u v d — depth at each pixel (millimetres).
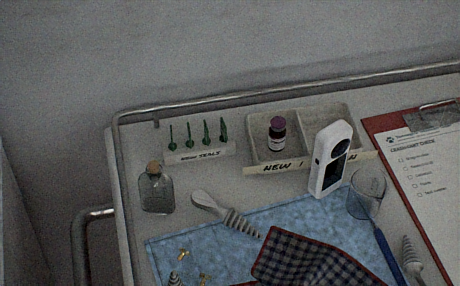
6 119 1028
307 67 1080
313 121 1028
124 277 877
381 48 1083
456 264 885
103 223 1284
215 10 954
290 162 957
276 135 964
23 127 1048
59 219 1246
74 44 947
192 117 1036
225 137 965
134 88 1035
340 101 1018
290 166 964
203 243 900
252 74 1066
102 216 1011
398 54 1102
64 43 942
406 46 1092
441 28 1078
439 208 937
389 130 1020
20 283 987
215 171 976
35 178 1145
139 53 984
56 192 1185
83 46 953
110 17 925
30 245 1125
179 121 1031
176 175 971
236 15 969
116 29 943
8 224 969
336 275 873
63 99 1021
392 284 868
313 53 1059
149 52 987
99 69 991
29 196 1178
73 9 902
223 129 962
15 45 927
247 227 898
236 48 1017
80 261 956
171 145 954
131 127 1022
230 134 989
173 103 992
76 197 1207
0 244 900
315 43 1044
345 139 860
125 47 970
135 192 952
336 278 870
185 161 982
